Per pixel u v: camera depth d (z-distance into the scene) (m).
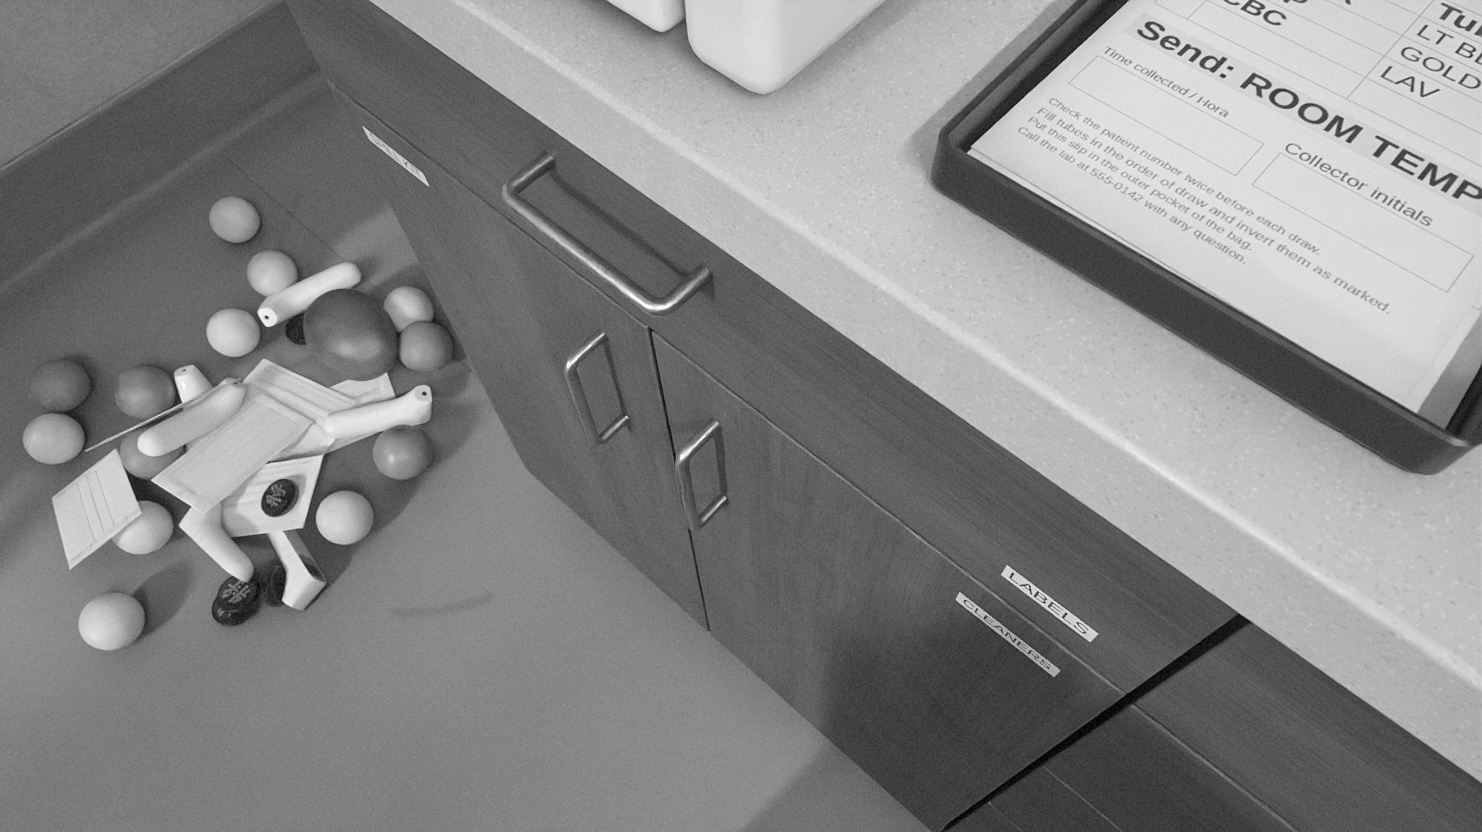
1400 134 0.299
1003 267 0.286
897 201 0.300
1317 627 0.253
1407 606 0.234
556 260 0.544
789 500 0.548
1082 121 0.306
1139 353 0.271
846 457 0.451
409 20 0.394
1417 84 0.309
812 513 0.536
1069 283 0.283
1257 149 0.298
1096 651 0.408
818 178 0.305
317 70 1.566
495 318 0.730
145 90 1.377
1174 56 0.318
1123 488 0.270
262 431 1.241
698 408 0.548
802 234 0.297
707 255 0.407
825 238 0.294
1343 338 0.265
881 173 0.305
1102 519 0.334
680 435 0.607
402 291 1.286
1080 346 0.272
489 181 0.531
